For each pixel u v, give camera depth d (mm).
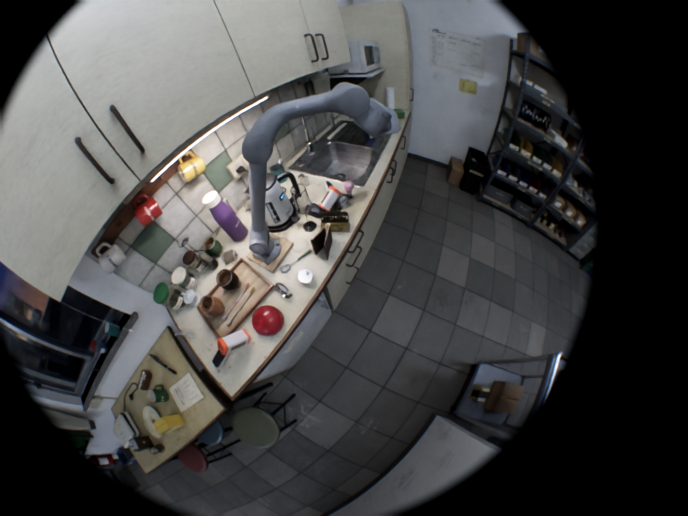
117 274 515
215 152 724
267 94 510
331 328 1233
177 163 593
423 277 1216
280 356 667
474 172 1256
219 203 651
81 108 131
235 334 493
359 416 737
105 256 416
